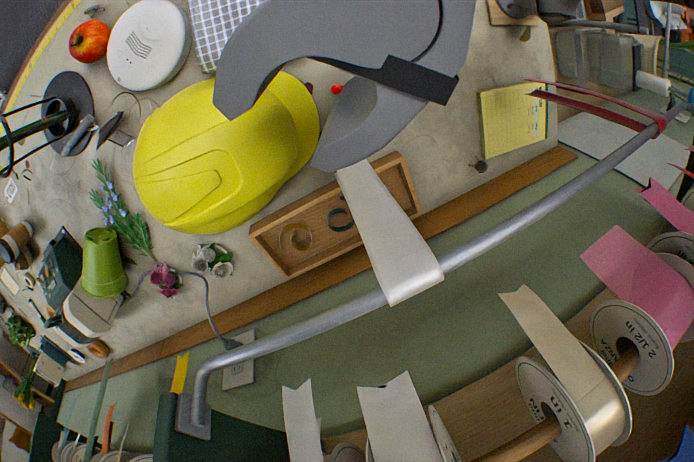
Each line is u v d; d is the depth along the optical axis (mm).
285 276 487
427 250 155
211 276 483
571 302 279
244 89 98
